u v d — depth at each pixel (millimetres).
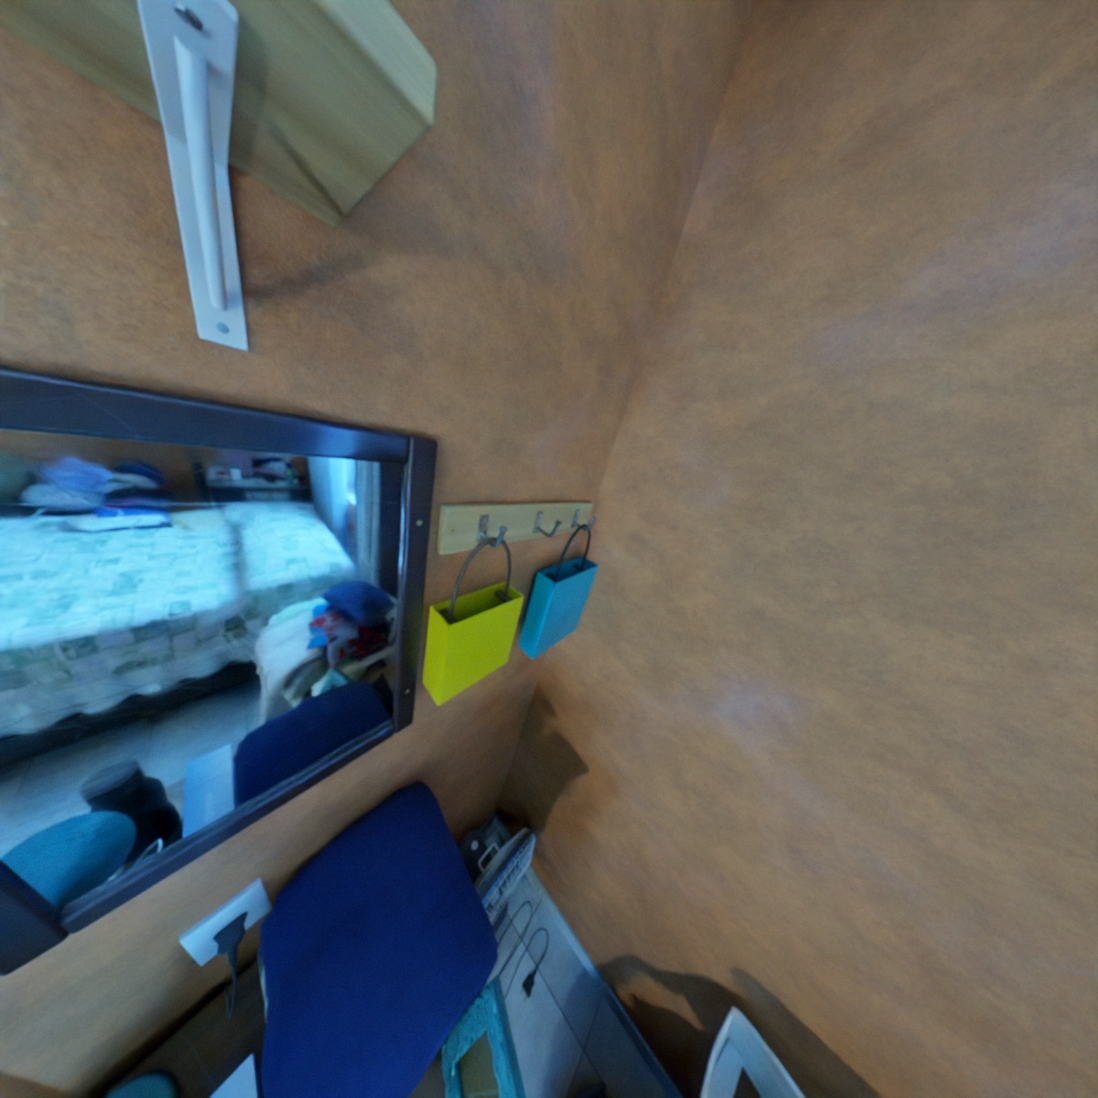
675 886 707
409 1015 332
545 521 561
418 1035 322
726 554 543
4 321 136
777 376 461
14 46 113
